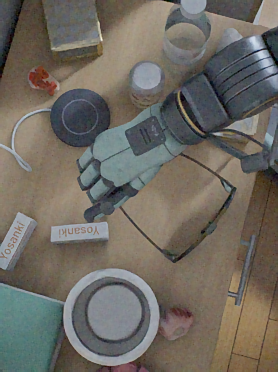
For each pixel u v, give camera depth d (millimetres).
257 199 1951
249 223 1941
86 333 961
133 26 1121
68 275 1060
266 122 1100
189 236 1072
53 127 1085
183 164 1088
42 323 932
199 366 1042
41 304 935
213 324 1052
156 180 1084
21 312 933
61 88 1105
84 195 1079
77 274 1061
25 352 926
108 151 785
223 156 1091
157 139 771
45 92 1103
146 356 1044
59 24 1058
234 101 722
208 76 749
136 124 785
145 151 775
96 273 861
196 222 1075
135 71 1005
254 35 723
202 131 771
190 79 749
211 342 1048
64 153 1089
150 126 775
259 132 1098
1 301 935
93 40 1055
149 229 1072
